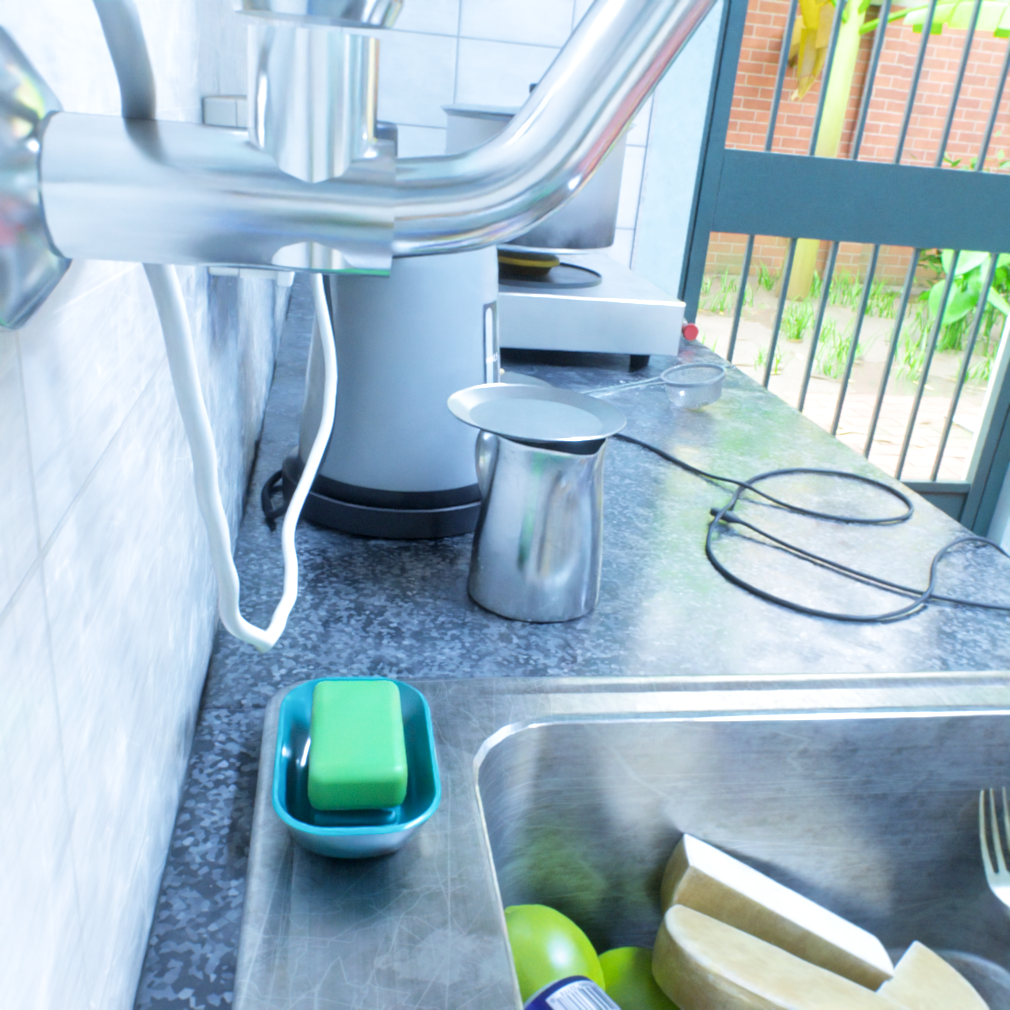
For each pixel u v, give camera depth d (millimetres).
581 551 583
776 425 1032
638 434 959
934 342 2120
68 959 243
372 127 178
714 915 519
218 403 543
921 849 569
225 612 326
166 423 372
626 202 1834
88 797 260
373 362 653
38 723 213
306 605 585
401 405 661
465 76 1702
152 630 351
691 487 834
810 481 876
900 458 2228
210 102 453
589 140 181
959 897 586
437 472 682
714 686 536
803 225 1961
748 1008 423
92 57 249
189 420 251
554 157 180
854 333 2085
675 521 760
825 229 1972
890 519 797
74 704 243
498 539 582
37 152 165
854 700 538
